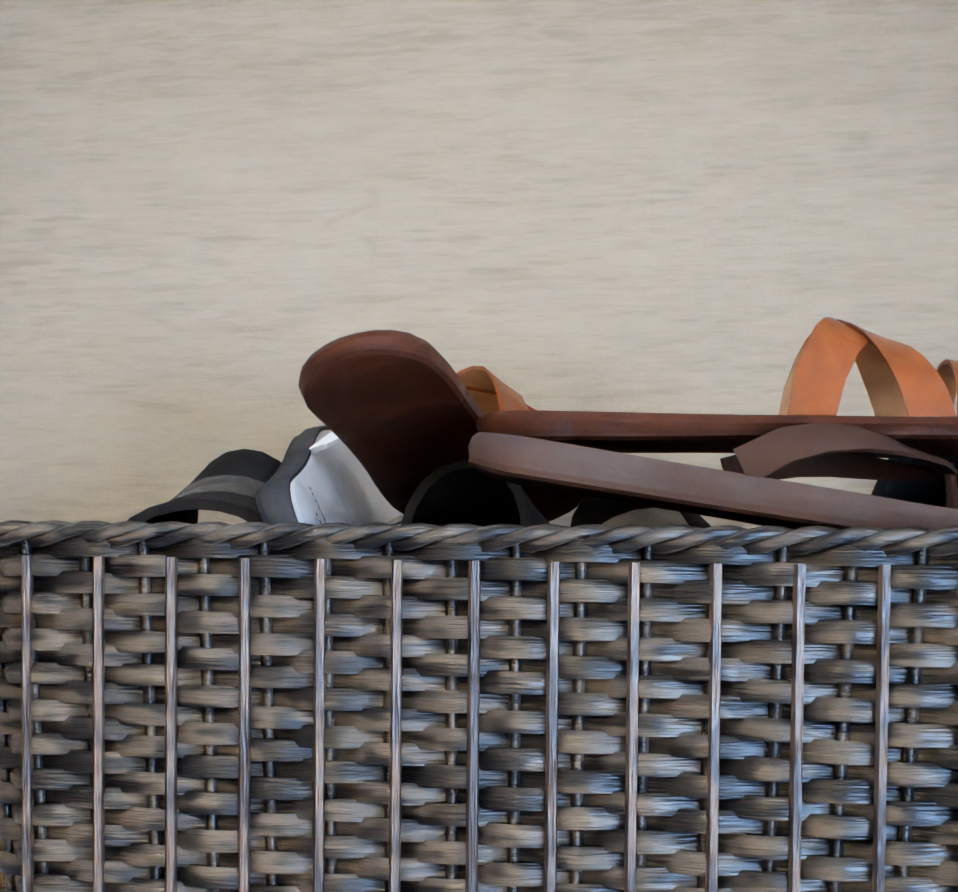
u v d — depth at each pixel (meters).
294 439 0.902
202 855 0.746
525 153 1.106
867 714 0.686
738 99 1.080
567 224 1.101
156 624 0.745
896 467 0.782
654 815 0.703
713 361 1.084
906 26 1.061
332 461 0.908
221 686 0.737
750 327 1.079
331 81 1.130
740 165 1.080
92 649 0.745
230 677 0.738
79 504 1.163
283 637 0.730
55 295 1.166
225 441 1.144
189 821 0.745
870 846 0.690
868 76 1.066
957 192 1.056
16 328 1.171
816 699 0.692
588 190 1.098
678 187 1.088
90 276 1.161
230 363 1.143
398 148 1.121
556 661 0.706
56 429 1.166
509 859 0.718
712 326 1.084
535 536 0.707
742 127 1.080
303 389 0.773
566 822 0.709
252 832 0.736
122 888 0.752
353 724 0.729
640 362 1.092
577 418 0.759
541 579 0.709
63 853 0.754
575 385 1.100
